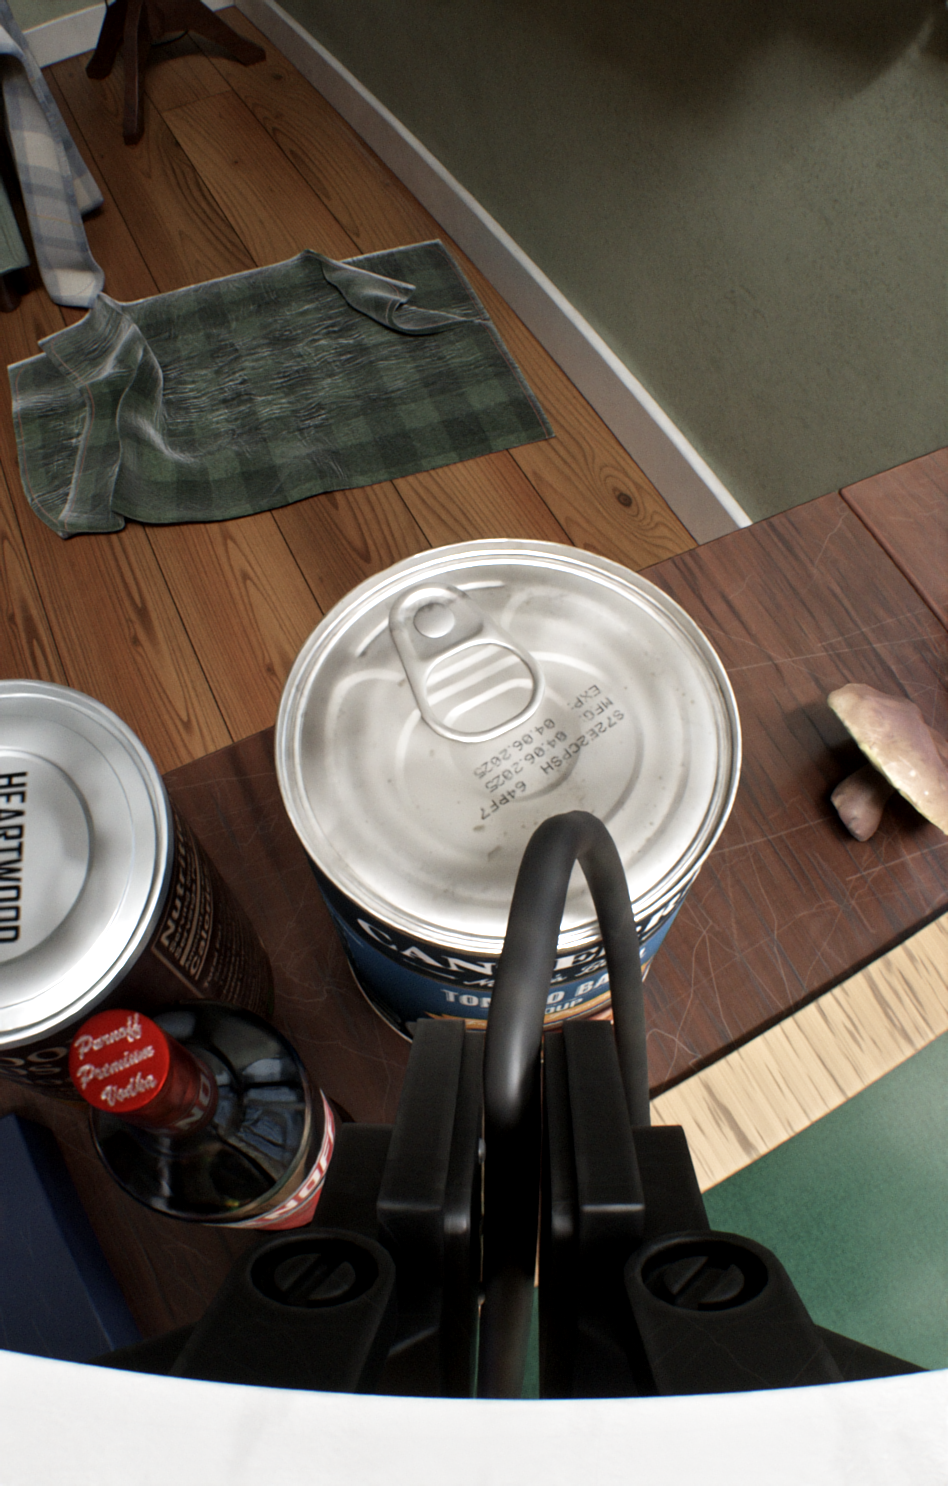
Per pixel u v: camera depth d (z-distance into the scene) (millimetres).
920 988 283
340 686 216
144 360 1313
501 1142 109
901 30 601
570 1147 90
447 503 1285
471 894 196
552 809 204
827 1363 61
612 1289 79
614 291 1187
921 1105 273
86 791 204
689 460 1178
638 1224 78
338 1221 90
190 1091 149
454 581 227
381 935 204
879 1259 254
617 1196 80
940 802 276
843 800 304
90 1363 68
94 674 1190
